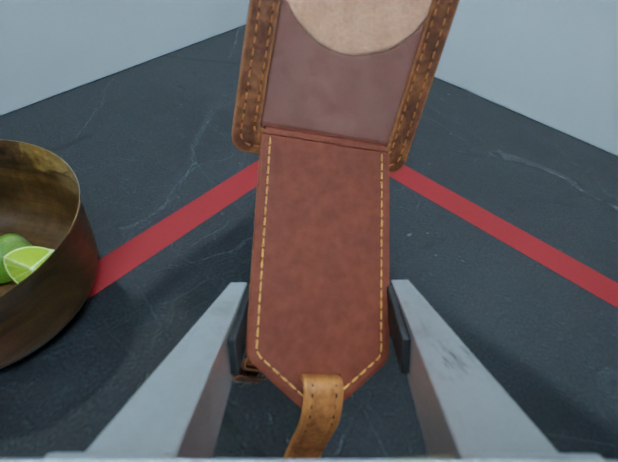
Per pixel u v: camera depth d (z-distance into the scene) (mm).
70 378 341
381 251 136
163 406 83
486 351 381
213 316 118
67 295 341
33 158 391
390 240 463
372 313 131
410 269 438
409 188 522
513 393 357
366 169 141
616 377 372
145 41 667
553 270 449
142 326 375
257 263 125
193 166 523
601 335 400
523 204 516
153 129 567
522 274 443
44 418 319
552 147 601
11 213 429
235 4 762
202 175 513
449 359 95
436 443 84
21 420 317
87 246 363
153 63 684
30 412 322
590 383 367
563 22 556
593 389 364
